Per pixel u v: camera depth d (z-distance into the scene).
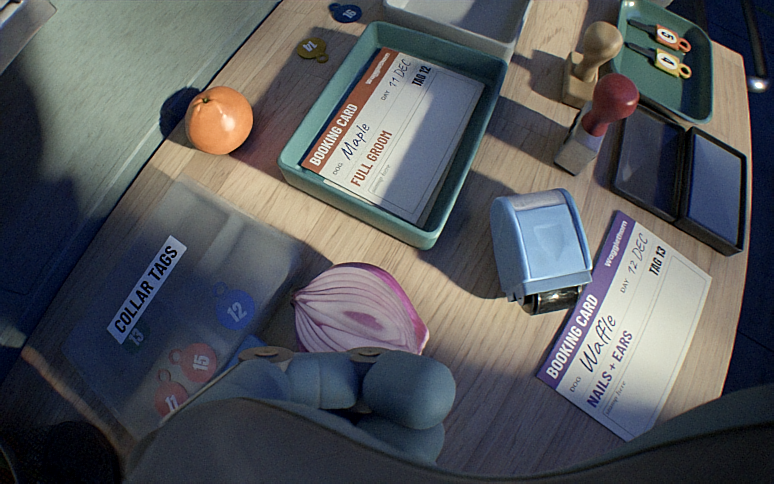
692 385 0.141
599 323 0.181
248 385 0.058
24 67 0.211
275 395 0.061
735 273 0.154
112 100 0.285
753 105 0.829
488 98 0.267
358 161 0.271
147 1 0.266
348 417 0.073
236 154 0.317
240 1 0.350
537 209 0.191
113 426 0.242
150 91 0.314
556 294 0.174
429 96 0.278
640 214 0.199
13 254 0.261
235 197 0.299
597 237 0.205
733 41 0.950
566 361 0.180
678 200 0.184
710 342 0.146
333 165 0.275
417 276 0.235
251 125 0.305
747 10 0.293
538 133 0.249
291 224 0.276
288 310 0.249
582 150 0.202
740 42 0.935
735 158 0.171
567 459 0.155
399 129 0.273
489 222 0.235
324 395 0.069
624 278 0.186
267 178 0.298
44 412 0.260
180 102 0.351
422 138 0.265
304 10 0.375
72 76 0.245
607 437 0.151
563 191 0.193
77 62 0.243
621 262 0.191
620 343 0.171
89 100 0.267
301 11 0.375
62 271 0.313
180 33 0.310
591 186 0.220
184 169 0.326
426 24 0.289
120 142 0.312
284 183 0.292
